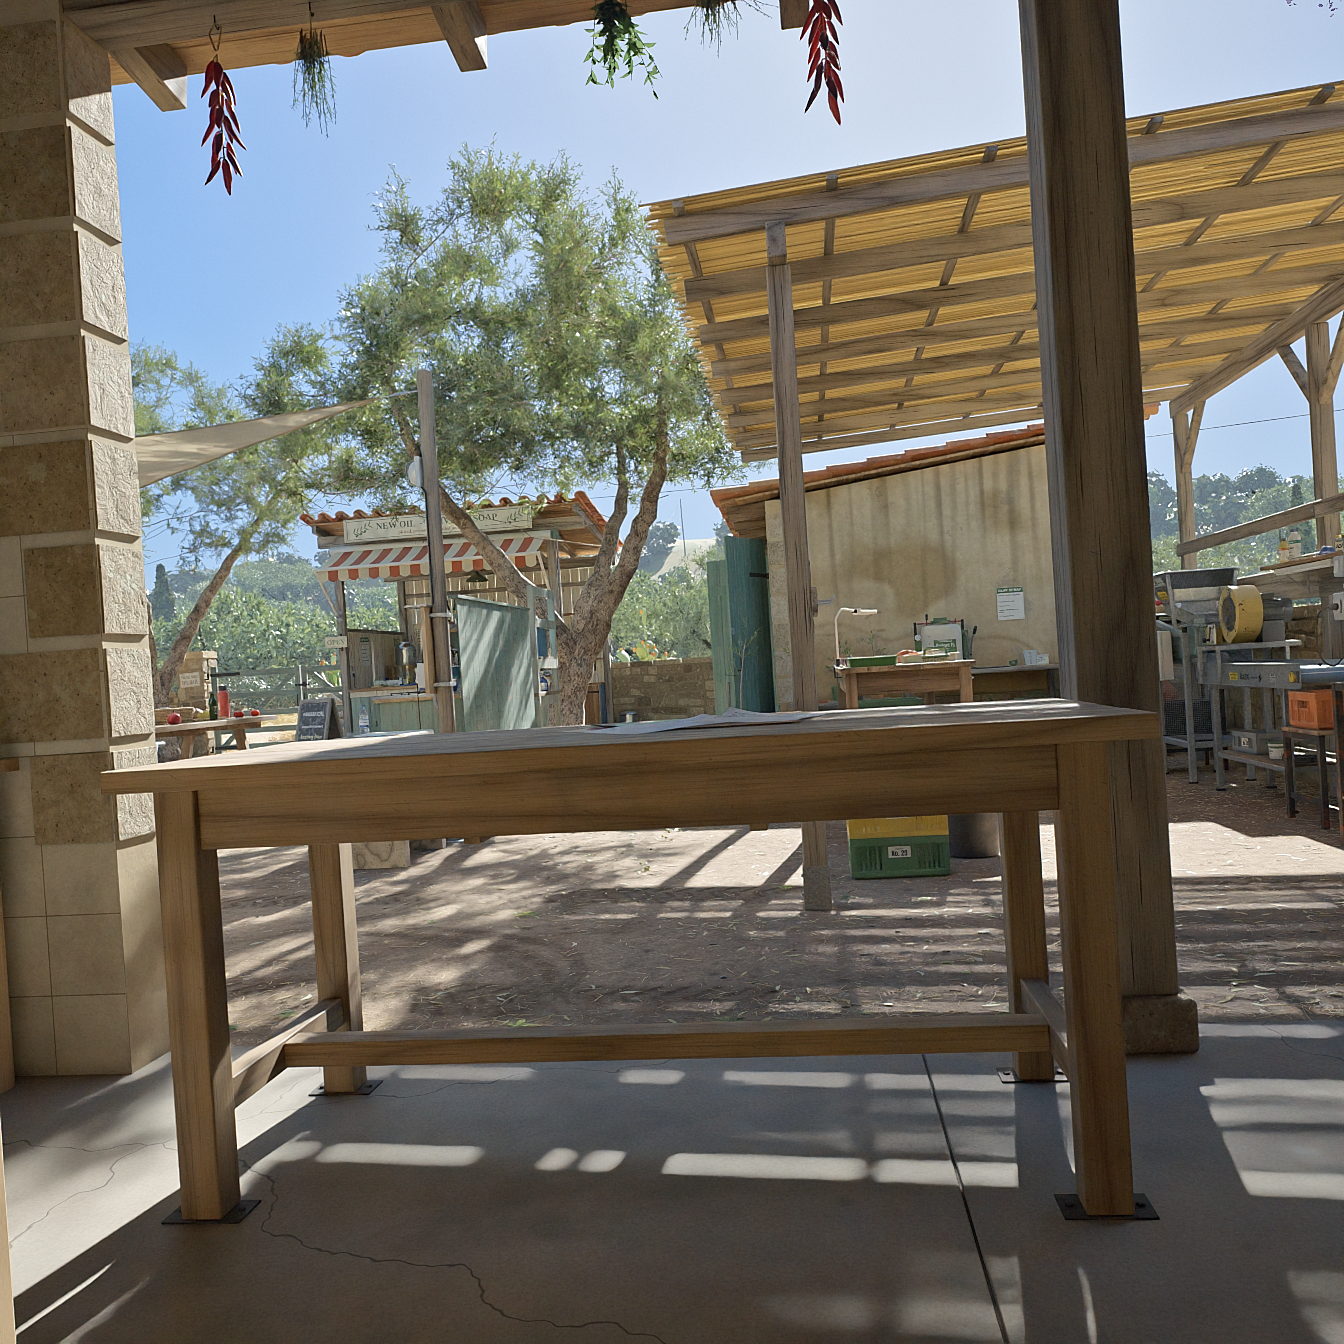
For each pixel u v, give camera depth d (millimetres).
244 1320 1684
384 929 4348
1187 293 5863
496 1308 1673
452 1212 1985
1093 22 2524
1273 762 5886
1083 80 2529
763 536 13539
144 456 7255
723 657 13112
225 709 8921
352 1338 1619
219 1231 1970
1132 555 2533
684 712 15448
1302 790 6493
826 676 10835
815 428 8088
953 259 5023
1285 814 5693
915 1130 2202
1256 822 5509
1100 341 2534
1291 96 3876
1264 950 3292
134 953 2876
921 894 4357
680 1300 1662
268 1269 1829
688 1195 1992
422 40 3344
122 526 2930
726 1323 1597
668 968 3509
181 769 1955
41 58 2813
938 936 3700
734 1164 2104
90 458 2825
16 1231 2020
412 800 1961
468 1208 1996
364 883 5405
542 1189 2052
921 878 4661
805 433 8097
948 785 1851
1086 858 1812
